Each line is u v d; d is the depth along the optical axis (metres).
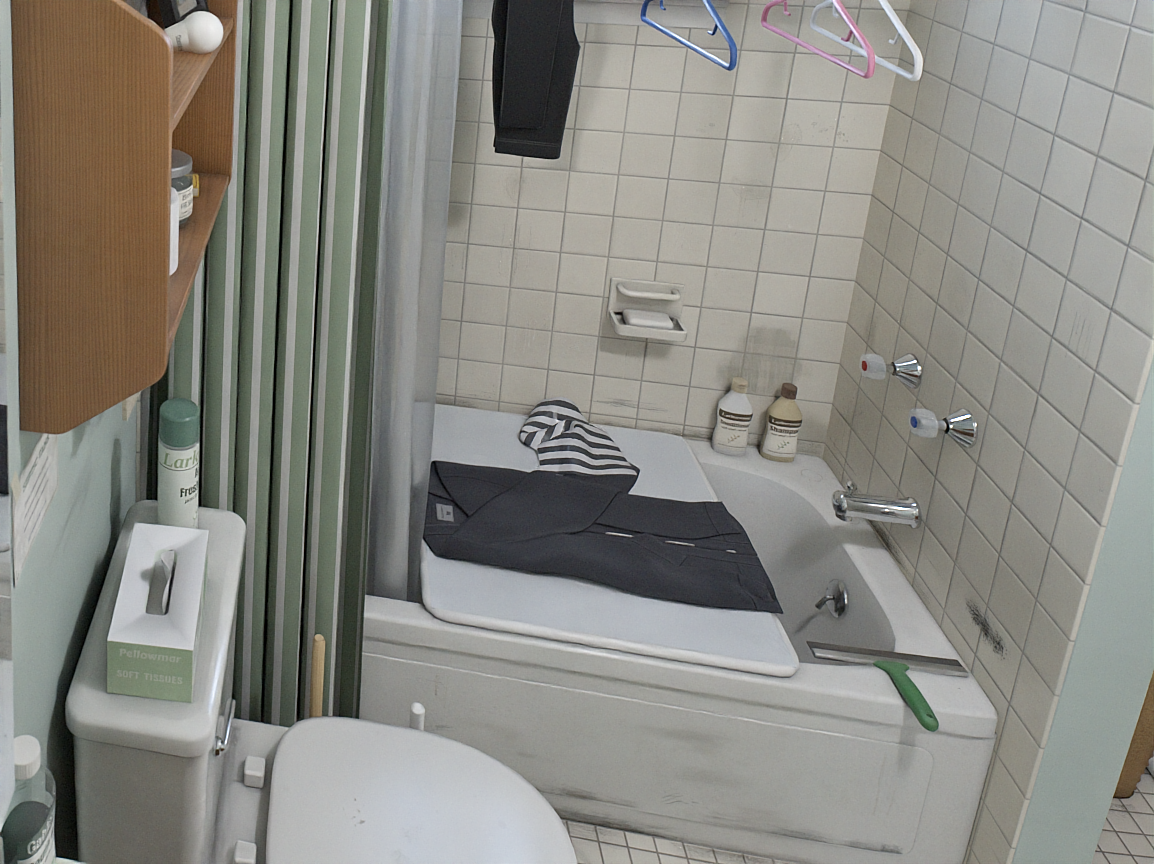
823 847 1.980
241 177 1.735
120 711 1.391
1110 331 1.654
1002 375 1.908
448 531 2.215
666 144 2.445
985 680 1.912
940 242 2.119
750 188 2.437
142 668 1.400
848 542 2.272
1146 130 1.605
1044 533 1.778
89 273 1.128
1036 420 1.812
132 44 1.054
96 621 1.536
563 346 2.612
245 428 1.835
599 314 2.575
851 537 2.285
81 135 1.089
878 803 1.934
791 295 2.482
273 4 1.649
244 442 1.842
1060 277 1.772
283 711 1.972
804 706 1.910
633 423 2.630
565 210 2.526
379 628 2.029
